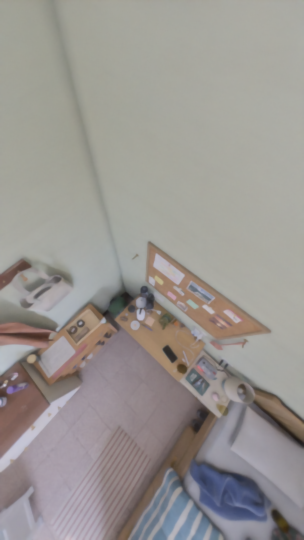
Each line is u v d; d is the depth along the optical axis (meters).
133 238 1.030
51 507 1.614
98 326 1.595
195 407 1.930
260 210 0.418
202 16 0.274
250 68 0.277
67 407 1.933
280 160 0.330
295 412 1.172
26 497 1.566
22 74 0.452
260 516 1.180
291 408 1.172
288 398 1.090
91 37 0.411
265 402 1.354
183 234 0.682
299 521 1.223
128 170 0.645
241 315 0.780
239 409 1.495
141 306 1.549
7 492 1.655
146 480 1.687
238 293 0.701
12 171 0.567
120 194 0.796
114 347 2.193
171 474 1.414
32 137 0.550
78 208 0.871
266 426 1.355
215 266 0.683
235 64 0.285
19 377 1.306
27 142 0.549
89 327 1.589
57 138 0.605
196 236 0.639
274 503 1.257
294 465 1.248
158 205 0.665
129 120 0.495
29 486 1.672
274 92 0.277
